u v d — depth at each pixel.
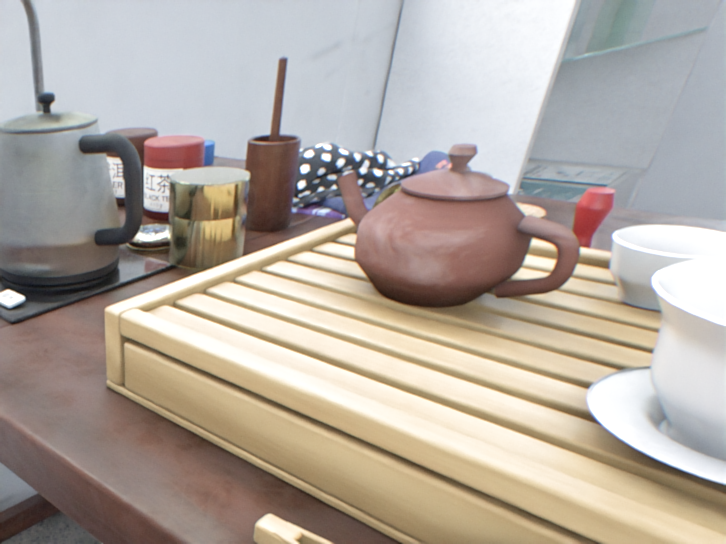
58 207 0.586
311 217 0.789
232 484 0.361
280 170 0.711
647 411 0.275
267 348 0.375
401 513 0.305
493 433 0.289
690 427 0.251
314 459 0.335
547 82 1.284
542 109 1.316
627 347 0.353
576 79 1.966
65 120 0.569
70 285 0.629
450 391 0.321
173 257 0.673
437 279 0.378
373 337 0.377
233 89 1.245
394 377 0.337
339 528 0.325
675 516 0.229
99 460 0.389
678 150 1.918
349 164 0.796
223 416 0.377
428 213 0.376
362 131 1.558
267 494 0.352
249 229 0.761
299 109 1.386
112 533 0.381
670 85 1.812
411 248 0.378
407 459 0.292
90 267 0.623
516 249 0.369
